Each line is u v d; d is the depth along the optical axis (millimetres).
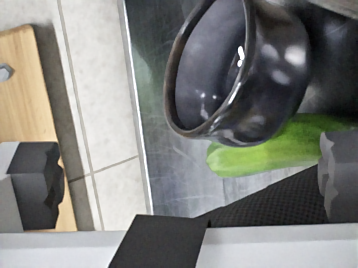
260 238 106
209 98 500
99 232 111
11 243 108
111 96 575
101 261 103
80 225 625
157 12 537
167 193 637
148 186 621
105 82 565
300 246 103
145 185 627
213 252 103
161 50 556
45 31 515
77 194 606
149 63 556
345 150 144
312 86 467
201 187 658
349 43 413
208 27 489
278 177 558
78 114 566
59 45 527
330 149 144
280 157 462
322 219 291
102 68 557
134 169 627
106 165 608
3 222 144
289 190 305
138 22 532
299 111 493
